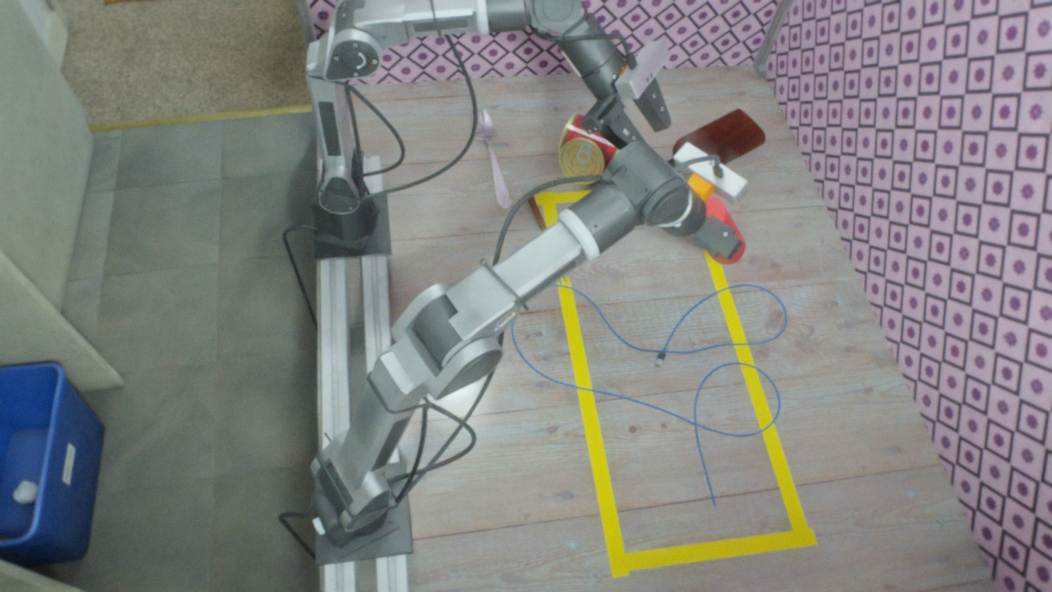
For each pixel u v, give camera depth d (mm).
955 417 1096
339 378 1097
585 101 1501
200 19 2708
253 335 2037
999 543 1026
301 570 1721
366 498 830
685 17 1459
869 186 1255
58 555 1610
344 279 1189
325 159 1055
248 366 1986
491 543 1025
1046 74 878
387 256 1266
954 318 1079
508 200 1346
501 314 696
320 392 1126
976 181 1010
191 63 2583
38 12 2438
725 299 1268
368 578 989
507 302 697
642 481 1087
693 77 1563
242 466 1841
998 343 998
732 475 1101
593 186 1382
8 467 1792
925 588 1031
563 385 1161
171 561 1710
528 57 1488
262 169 2351
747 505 1078
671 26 1474
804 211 1387
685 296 1266
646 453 1111
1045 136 889
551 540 1033
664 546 1039
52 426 1557
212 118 2449
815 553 1048
